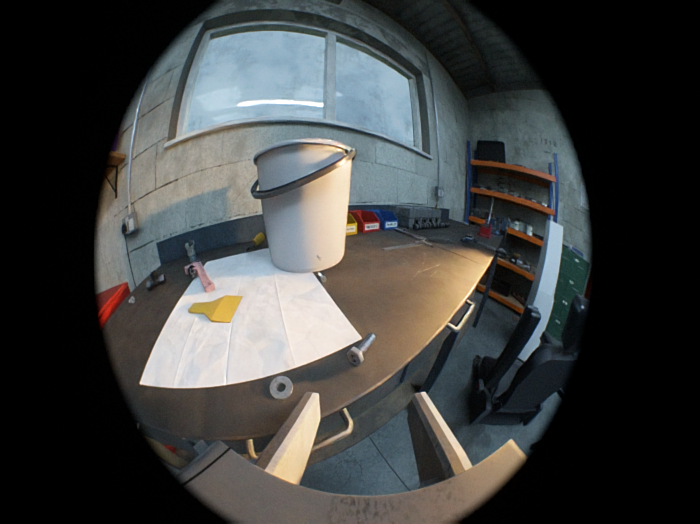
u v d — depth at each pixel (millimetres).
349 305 246
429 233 725
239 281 306
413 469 358
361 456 487
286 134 615
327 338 184
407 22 559
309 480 350
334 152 282
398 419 661
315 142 247
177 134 344
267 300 251
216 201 537
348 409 167
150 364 61
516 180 1103
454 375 826
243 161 555
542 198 720
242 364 133
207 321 179
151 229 336
